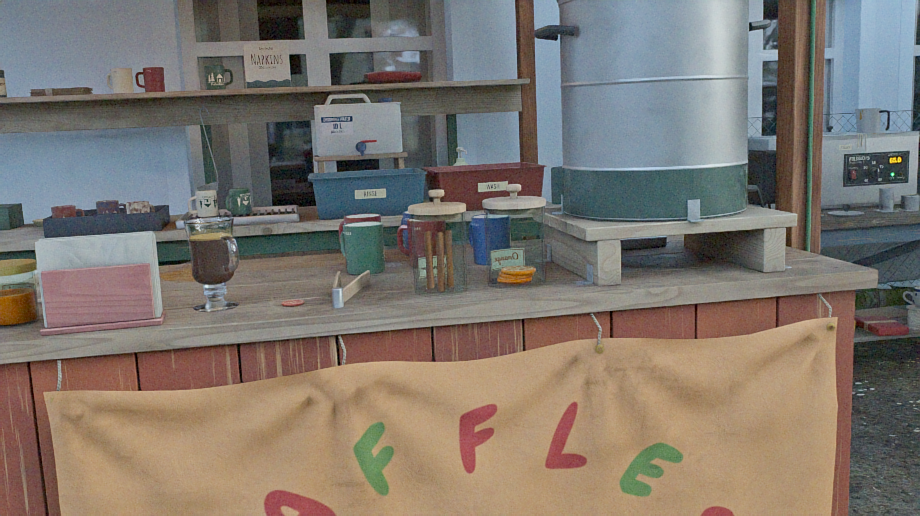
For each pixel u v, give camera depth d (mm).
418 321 1371
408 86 3484
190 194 3725
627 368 1415
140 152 3668
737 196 1526
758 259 1537
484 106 3695
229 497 1320
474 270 1668
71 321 1292
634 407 1422
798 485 1502
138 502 1307
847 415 1565
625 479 1448
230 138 3900
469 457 1384
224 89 3357
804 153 1755
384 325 1361
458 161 3561
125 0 3568
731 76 1478
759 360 1461
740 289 1467
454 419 1371
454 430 1374
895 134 3750
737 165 1517
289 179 3976
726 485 1480
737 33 1480
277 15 3859
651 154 1468
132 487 1304
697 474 1468
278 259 1900
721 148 1486
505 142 3955
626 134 1477
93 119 3413
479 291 1471
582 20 1501
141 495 1306
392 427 1345
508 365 1396
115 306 1303
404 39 3953
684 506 1473
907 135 3761
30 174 3600
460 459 1379
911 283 4574
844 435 1570
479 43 3865
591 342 1411
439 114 3665
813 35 1709
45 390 1298
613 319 1452
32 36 3523
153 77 3330
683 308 1473
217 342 1317
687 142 1462
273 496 1321
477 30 3855
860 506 2602
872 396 3525
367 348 1381
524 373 1396
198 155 3857
